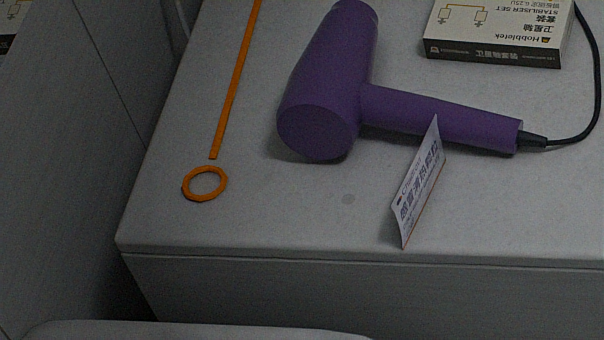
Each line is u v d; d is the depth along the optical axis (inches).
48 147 45.87
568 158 45.63
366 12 48.39
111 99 50.58
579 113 46.90
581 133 46.00
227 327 43.61
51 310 46.45
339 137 44.96
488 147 45.37
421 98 45.45
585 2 50.44
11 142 43.42
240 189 45.74
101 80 49.70
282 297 46.65
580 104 47.17
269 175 46.05
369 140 46.77
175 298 47.34
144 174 46.47
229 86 48.76
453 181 45.33
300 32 50.45
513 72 48.38
